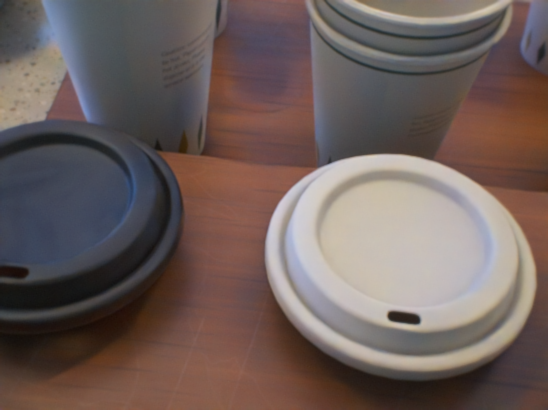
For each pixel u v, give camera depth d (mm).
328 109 346
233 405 243
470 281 243
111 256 239
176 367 251
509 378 253
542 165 410
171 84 340
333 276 236
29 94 458
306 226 249
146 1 297
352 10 288
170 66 331
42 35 496
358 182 268
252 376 250
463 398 248
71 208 257
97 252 239
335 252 248
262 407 243
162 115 355
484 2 338
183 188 304
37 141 275
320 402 245
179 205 266
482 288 235
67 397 244
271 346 257
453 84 316
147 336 259
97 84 338
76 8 302
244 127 423
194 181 307
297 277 244
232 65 459
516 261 243
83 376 248
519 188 399
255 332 261
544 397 249
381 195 266
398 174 269
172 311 265
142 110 348
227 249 284
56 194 261
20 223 253
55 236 249
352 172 266
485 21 293
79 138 275
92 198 261
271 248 254
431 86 311
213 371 251
